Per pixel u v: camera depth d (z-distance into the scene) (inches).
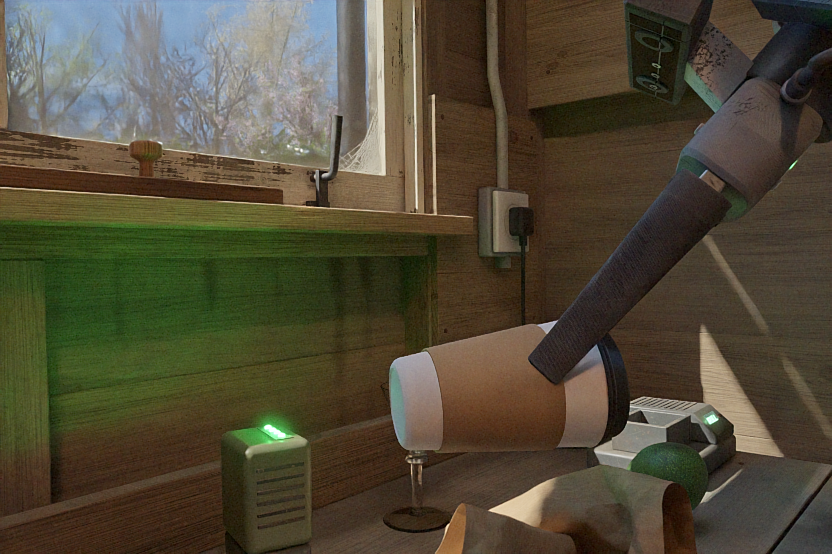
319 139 32.59
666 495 20.02
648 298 41.12
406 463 32.23
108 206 21.16
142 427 26.03
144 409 26.09
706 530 25.34
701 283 39.18
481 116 38.85
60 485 23.77
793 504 27.83
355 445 29.69
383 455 31.04
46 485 21.72
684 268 39.75
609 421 12.99
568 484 21.96
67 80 23.82
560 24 41.73
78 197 20.47
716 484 30.41
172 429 26.97
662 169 40.38
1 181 19.45
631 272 12.02
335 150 30.51
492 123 39.68
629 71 14.97
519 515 21.22
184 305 27.35
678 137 39.75
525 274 42.46
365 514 27.48
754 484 30.33
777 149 11.20
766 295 37.08
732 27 35.66
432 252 36.05
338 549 24.18
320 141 32.63
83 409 24.36
